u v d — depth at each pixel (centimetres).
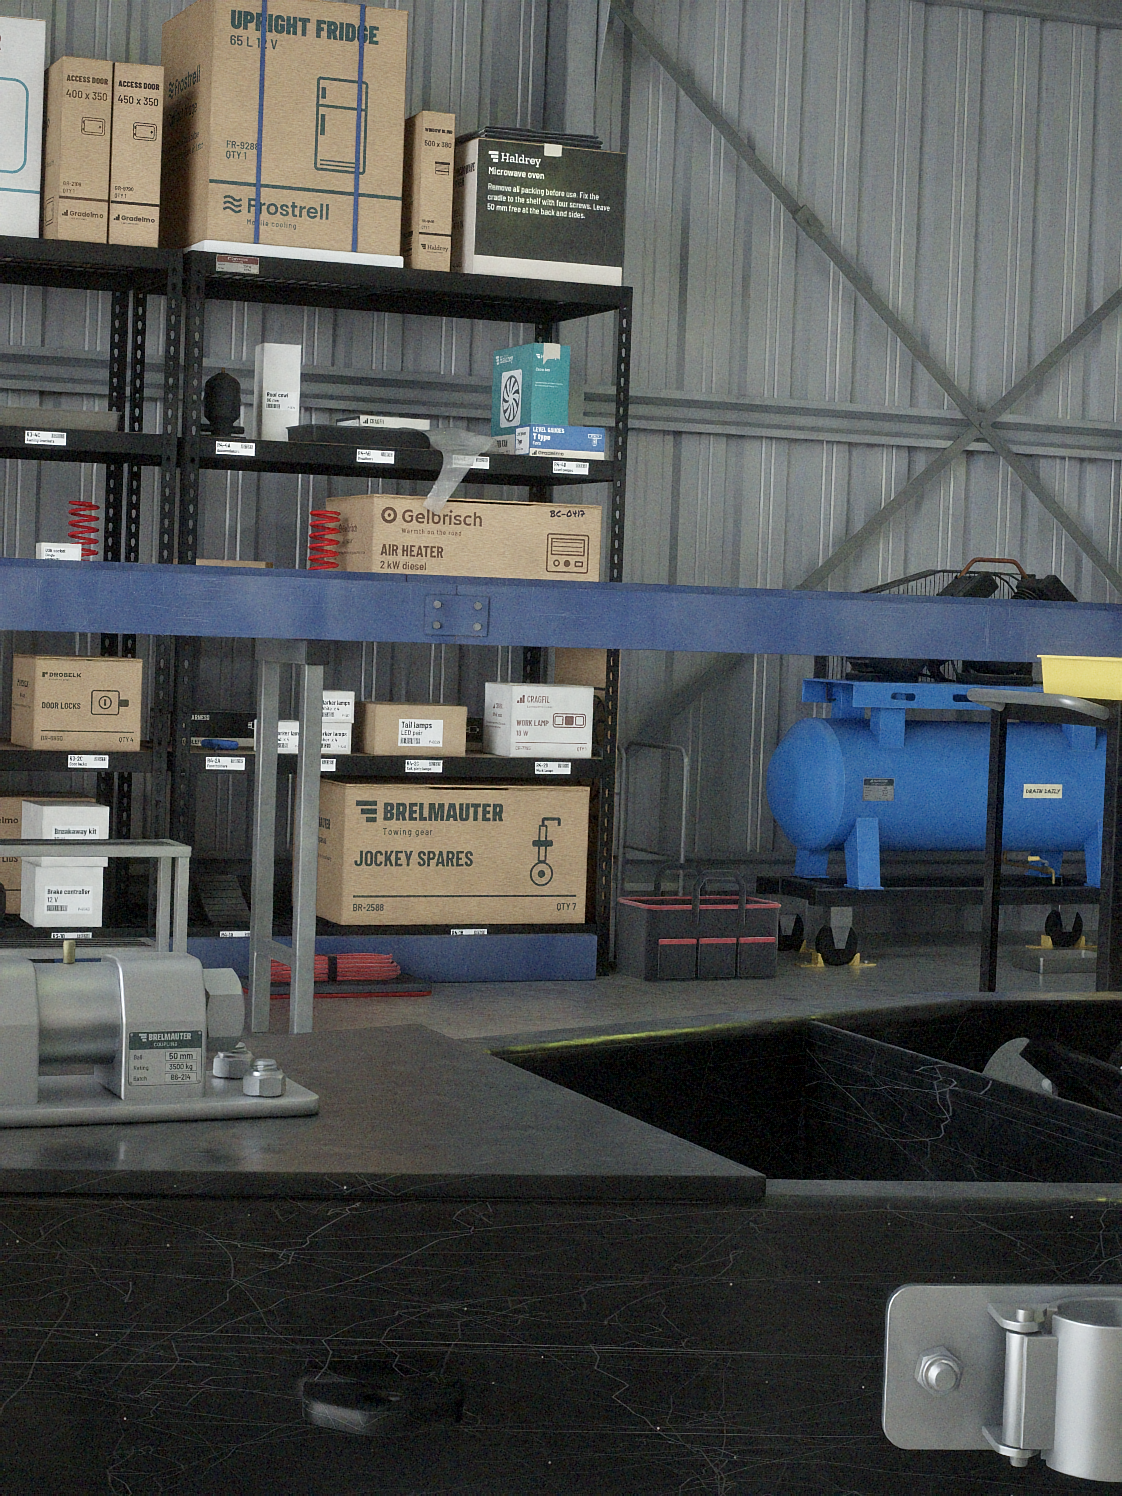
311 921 582.0
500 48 823.6
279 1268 124.5
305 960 581.9
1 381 766.8
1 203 696.4
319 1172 123.7
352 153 718.0
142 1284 124.1
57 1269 123.8
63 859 699.1
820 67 863.4
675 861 854.2
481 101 825.0
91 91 690.1
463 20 819.1
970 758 809.0
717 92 850.7
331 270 714.6
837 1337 126.4
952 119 881.8
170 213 736.2
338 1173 123.7
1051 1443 122.5
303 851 580.5
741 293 860.1
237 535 801.7
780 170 860.1
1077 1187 130.1
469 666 833.0
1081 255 902.2
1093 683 495.6
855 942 796.2
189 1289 124.2
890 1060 172.9
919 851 890.9
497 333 828.0
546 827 747.2
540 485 803.0
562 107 824.2
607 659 748.8
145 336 757.7
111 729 701.9
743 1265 125.9
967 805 807.5
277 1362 124.7
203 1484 124.7
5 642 777.9
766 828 870.0
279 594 574.7
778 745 811.3
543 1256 125.3
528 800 744.9
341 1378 124.9
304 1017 582.5
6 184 696.6
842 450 873.1
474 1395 125.3
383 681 820.3
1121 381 910.3
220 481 798.7
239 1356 124.5
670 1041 175.6
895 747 801.4
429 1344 125.1
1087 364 908.1
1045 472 901.2
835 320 869.9
